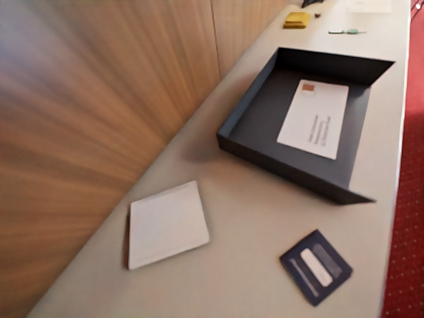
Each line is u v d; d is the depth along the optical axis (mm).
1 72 99
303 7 502
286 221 199
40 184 147
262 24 439
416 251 767
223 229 208
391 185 197
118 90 173
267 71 325
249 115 300
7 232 139
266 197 219
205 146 286
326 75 313
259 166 243
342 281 157
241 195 227
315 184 188
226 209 221
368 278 158
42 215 160
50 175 151
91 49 135
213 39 278
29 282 179
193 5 207
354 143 232
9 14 92
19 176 130
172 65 224
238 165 253
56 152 147
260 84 322
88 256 222
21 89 110
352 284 158
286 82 329
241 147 218
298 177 198
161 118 254
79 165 172
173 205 232
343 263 167
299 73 336
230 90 355
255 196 223
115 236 230
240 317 161
